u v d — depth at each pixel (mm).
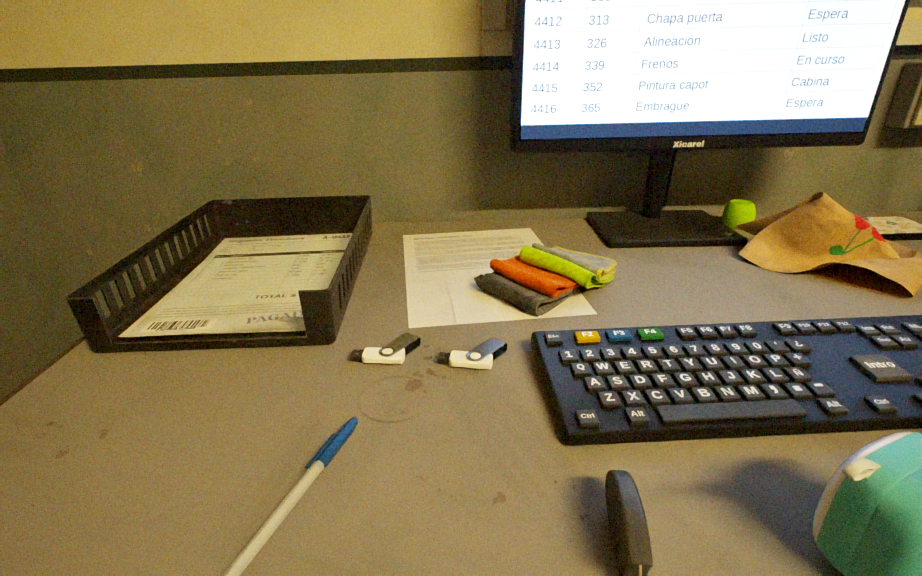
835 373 416
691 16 619
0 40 763
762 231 665
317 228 802
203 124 813
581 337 462
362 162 837
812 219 623
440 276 652
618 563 276
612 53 637
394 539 303
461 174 844
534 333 477
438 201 865
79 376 467
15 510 330
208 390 443
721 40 630
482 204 866
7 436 395
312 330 495
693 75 648
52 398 438
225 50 766
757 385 405
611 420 375
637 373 422
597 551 293
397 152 829
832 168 834
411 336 497
